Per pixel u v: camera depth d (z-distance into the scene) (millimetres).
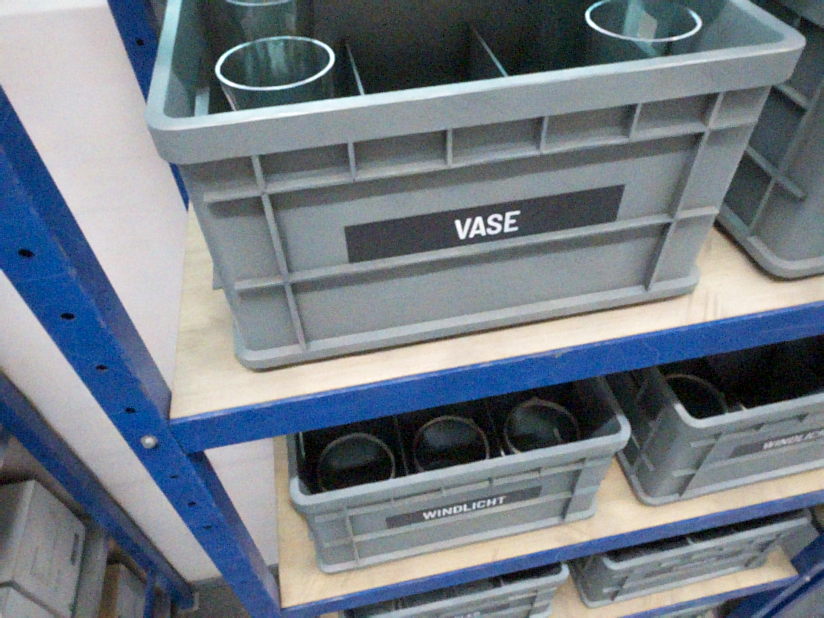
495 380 497
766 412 707
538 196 412
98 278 367
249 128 327
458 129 362
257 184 362
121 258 881
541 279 474
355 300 449
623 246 466
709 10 437
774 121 498
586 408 798
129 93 715
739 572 1225
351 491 655
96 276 365
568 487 769
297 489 659
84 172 775
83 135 740
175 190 819
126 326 401
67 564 1216
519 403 824
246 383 475
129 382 409
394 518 731
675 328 500
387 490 659
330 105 331
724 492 872
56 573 1170
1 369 991
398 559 806
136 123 742
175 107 362
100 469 1246
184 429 460
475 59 594
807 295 521
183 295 546
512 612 1096
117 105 722
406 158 370
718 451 776
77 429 1139
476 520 785
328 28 576
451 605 994
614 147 396
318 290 434
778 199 509
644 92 361
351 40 588
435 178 385
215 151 333
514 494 750
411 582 799
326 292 437
